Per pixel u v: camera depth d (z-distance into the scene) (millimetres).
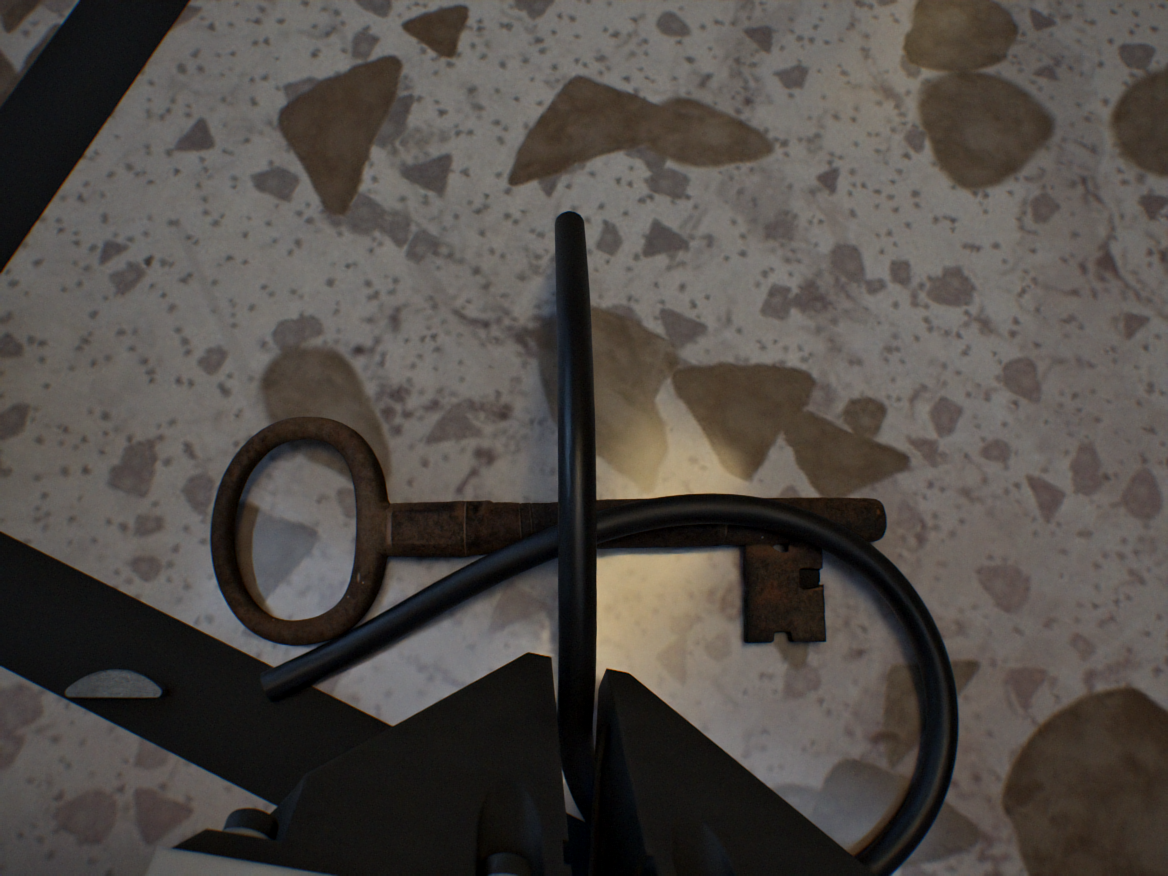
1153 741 200
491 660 197
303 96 227
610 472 208
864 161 230
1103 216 230
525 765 129
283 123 224
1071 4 245
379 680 195
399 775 119
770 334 218
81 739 189
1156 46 243
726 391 214
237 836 101
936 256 225
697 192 226
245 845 100
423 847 107
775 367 216
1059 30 243
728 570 204
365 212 220
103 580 197
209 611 196
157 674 192
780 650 200
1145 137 236
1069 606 206
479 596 200
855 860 127
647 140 228
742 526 197
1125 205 231
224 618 196
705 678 198
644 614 201
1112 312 224
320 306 214
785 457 211
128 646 193
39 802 186
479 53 232
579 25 235
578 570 150
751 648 200
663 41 236
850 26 240
